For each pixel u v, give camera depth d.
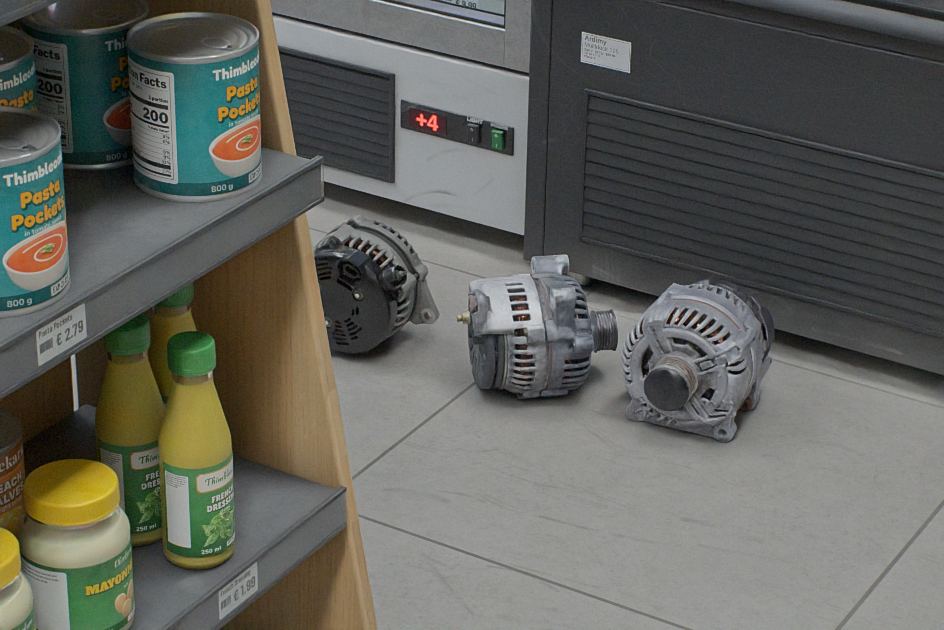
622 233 3.135
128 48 1.830
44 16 1.880
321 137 3.396
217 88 1.814
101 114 1.881
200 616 1.901
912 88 2.844
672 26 2.981
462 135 3.269
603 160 3.106
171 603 1.898
